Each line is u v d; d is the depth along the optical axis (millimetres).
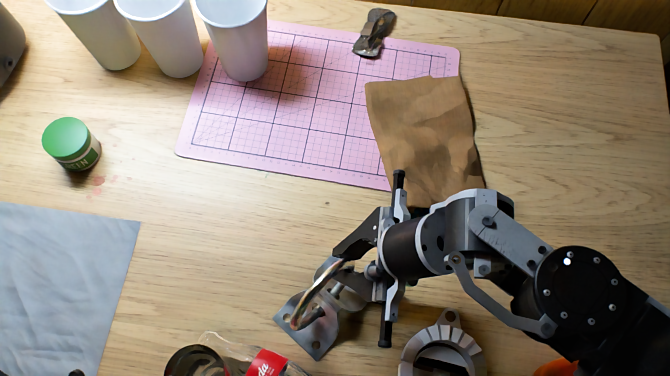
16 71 747
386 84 718
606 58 765
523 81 749
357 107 727
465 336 597
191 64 726
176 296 631
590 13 805
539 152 707
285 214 671
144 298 630
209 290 634
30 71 747
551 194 685
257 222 667
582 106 735
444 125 708
